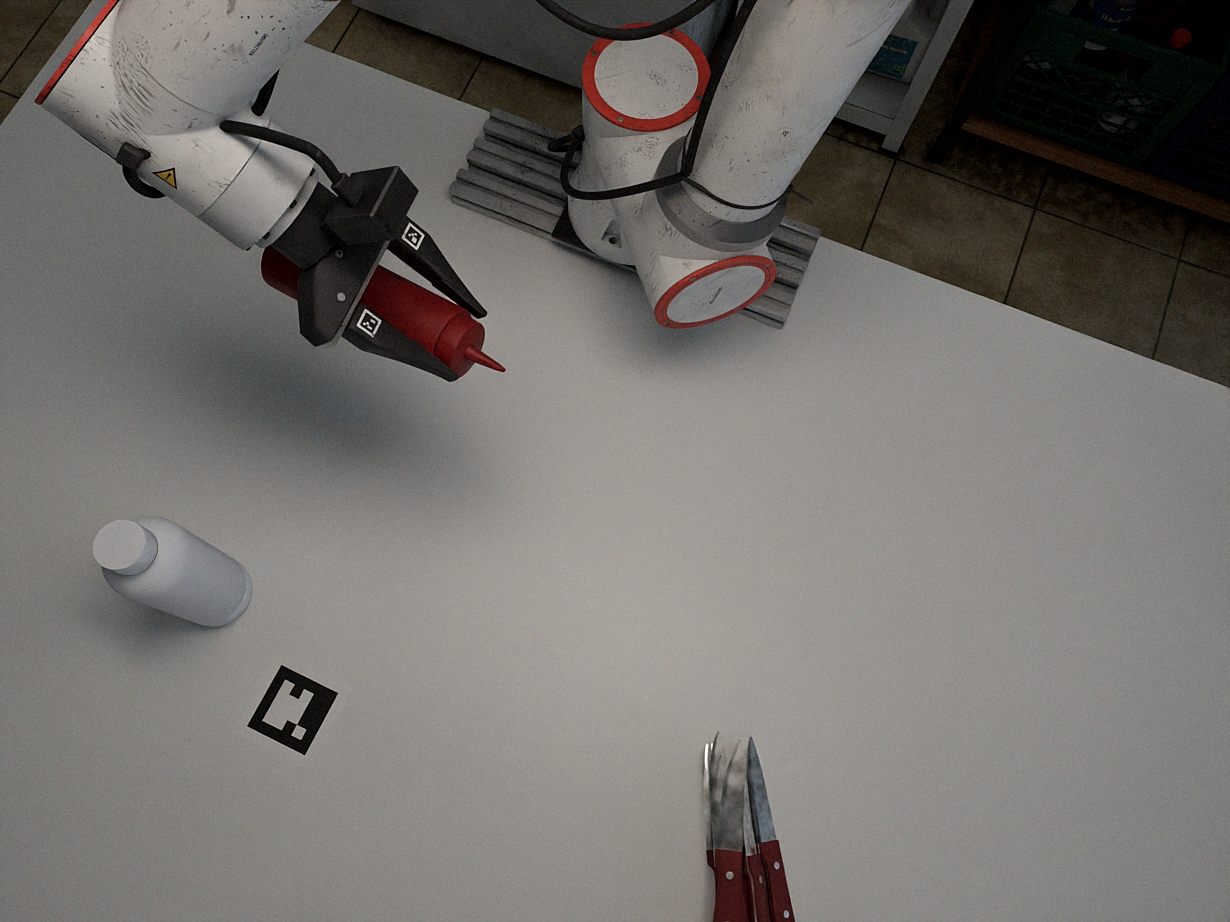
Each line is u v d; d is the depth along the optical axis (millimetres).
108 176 1117
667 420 1037
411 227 690
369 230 590
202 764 923
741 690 952
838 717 945
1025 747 940
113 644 956
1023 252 1996
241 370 1046
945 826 917
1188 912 898
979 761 935
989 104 1889
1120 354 1069
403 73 2106
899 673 959
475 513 1002
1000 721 947
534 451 1024
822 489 1016
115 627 961
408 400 1039
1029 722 947
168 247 1090
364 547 989
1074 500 1017
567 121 2076
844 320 1077
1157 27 1966
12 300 1067
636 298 1081
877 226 2010
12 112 1141
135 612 965
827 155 2060
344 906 887
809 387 1051
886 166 2054
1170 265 1993
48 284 1074
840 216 2016
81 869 893
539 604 974
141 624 962
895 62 1947
